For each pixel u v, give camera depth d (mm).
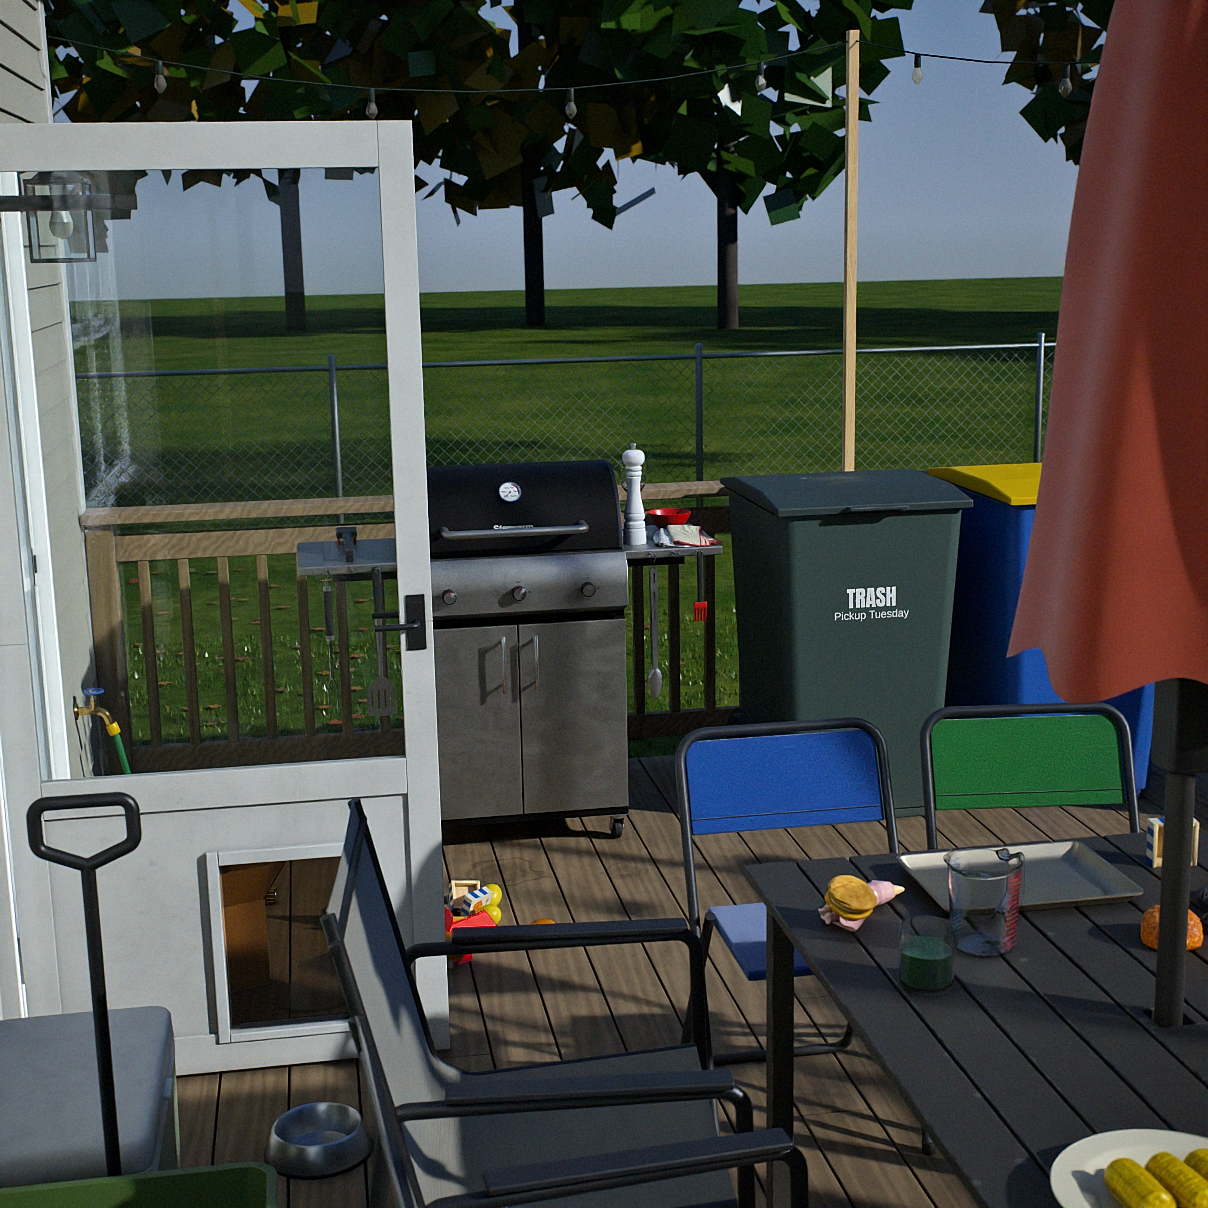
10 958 3608
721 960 4343
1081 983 2502
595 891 4814
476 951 2906
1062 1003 2439
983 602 5463
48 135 3336
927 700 5277
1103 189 2150
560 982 4233
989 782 3605
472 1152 2701
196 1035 3767
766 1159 2224
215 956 3725
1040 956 2597
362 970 2492
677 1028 3976
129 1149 2736
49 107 5209
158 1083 2945
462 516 4953
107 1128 2624
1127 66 2115
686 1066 2886
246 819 3689
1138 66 2092
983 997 2463
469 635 4968
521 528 4883
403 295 3515
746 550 5480
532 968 4331
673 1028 3977
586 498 5028
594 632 5031
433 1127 2713
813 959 2602
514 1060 3837
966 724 3626
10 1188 2575
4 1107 2859
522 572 4913
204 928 3722
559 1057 3848
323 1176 3369
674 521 5320
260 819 3695
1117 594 2088
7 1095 2899
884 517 5102
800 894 2857
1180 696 2260
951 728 3623
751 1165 2416
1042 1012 2412
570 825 5356
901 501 5095
